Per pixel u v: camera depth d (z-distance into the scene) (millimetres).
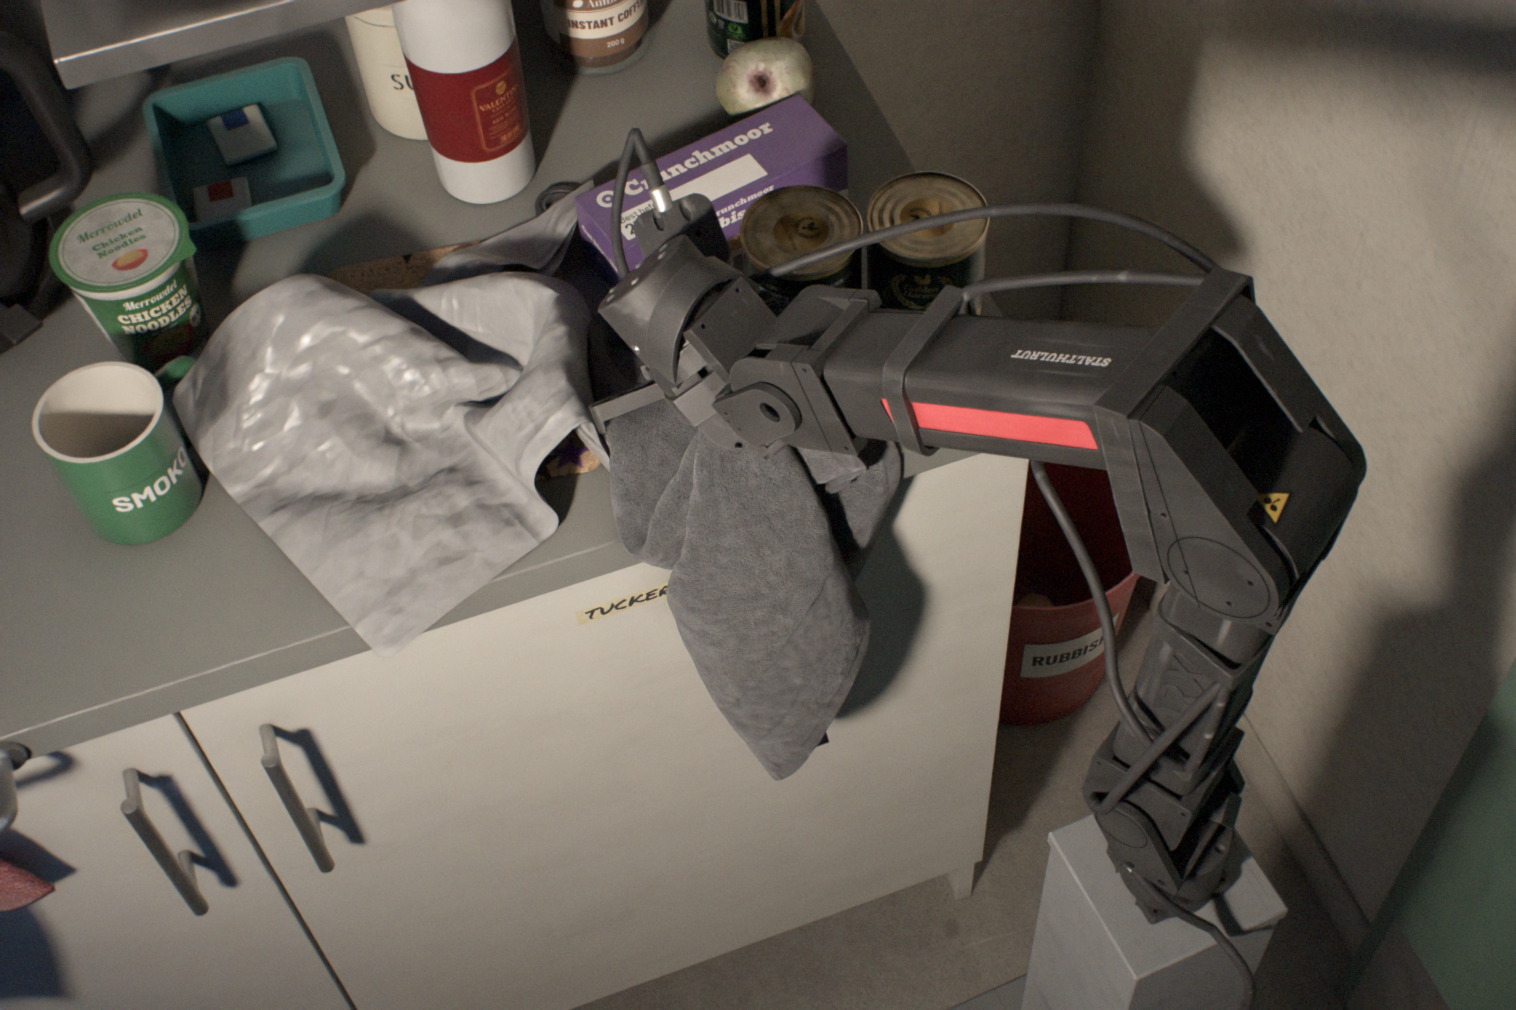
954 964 2008
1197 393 810
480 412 1259
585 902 1693
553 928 1711
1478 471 1478
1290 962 1995
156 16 1048
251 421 1286
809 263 1018
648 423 1237
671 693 1464
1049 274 871
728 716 1373
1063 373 830
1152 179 1888
